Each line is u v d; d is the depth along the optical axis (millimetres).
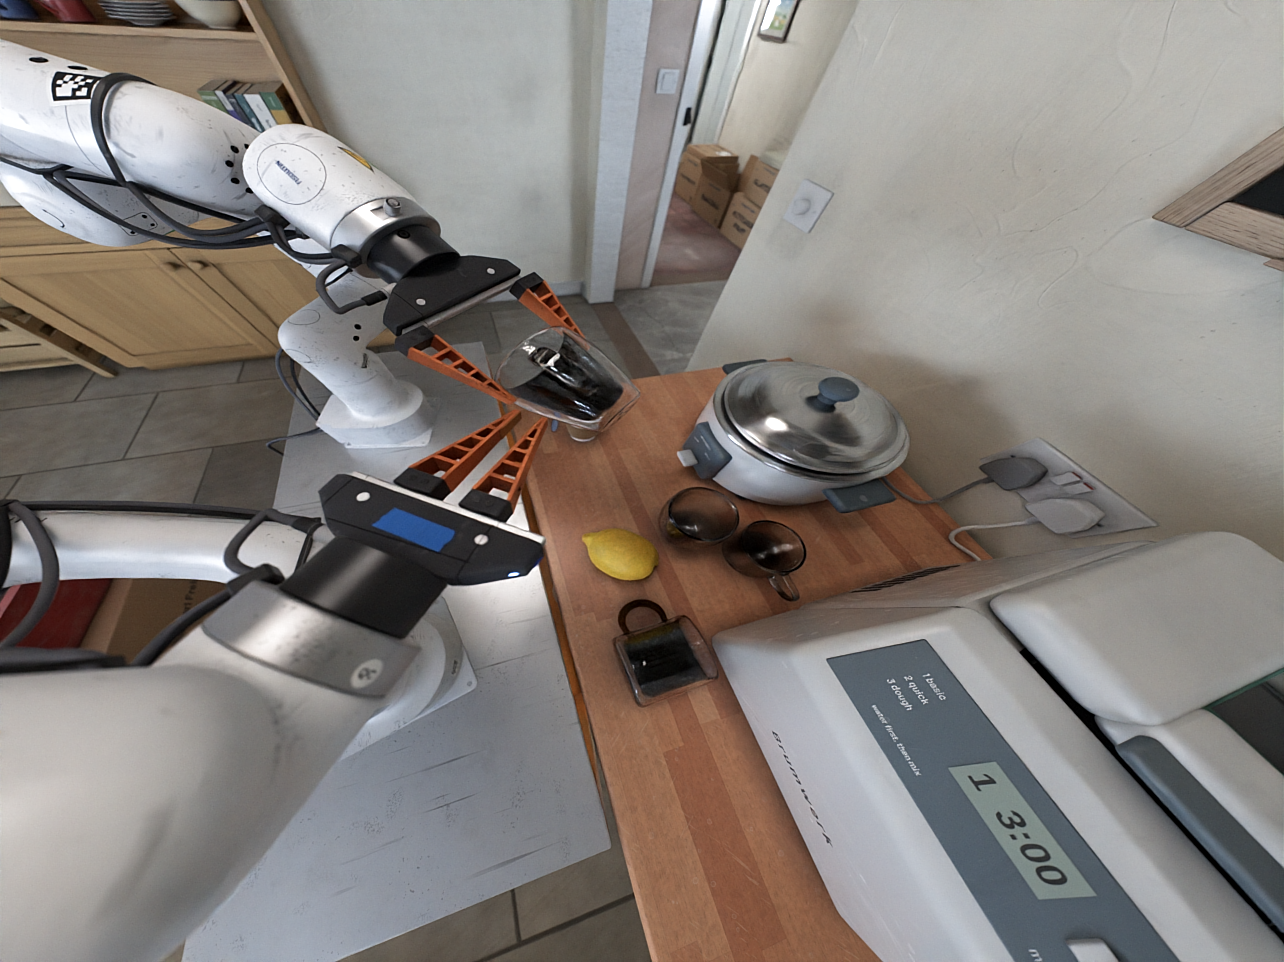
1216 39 314
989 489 558
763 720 362
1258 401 338
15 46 233
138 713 88
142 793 77
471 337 2123
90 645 838
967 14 448
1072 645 235
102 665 116
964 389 554
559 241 2104
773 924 328
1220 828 186
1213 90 320
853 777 253
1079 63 382
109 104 225
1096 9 364
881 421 477
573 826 358
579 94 1526
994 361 512
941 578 396
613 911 843
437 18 1251
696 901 334
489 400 705
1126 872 194
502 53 1364
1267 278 320
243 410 1698
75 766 76
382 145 1523
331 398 598
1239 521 364
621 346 2142
